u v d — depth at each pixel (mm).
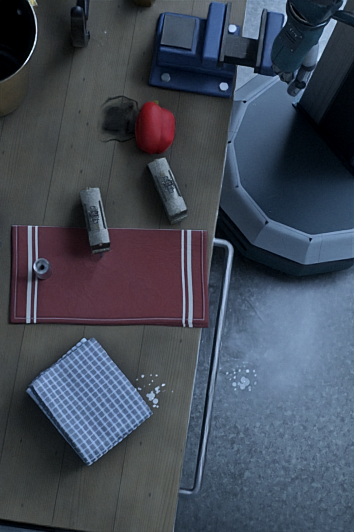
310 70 1443
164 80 1895
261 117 2604
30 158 1870
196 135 1901
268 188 2564
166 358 1806
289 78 1476
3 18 1797
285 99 2619
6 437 1758
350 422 2706
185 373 1803
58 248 1834
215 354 1907
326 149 2597
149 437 1774
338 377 2730
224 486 2647
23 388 1778
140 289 1828
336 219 2558
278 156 2584
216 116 1912
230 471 2657
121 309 1817
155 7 1952
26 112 1889
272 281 2775
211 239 1859
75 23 1759
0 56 1907
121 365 1798
